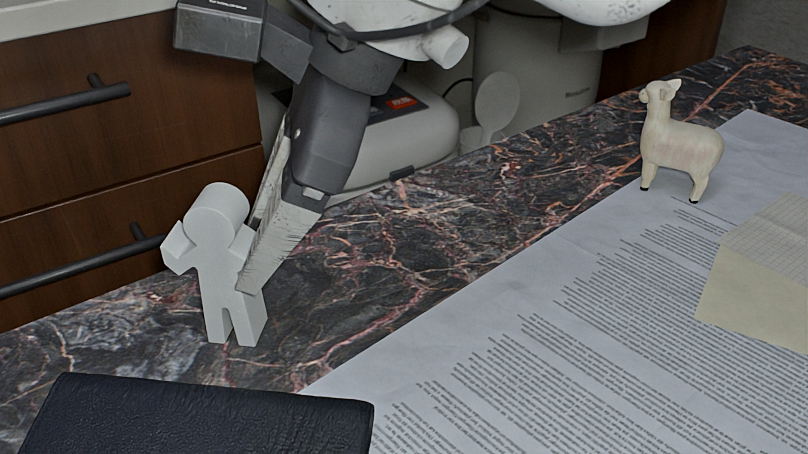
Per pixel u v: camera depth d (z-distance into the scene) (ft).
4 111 1.838
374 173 2.811
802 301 1.689
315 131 1.169
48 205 2.168
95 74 2.029
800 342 1.581
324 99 1.186
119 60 2.062
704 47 3.694
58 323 1.662
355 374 1.523
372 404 1.380
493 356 1.560
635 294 1.719
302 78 1.377
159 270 2.472
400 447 1.371
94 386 1.408
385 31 1.030
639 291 1.728
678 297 1.708
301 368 1.540
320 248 1.882
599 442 1.375
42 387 1.505
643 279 1.763
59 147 2.089
